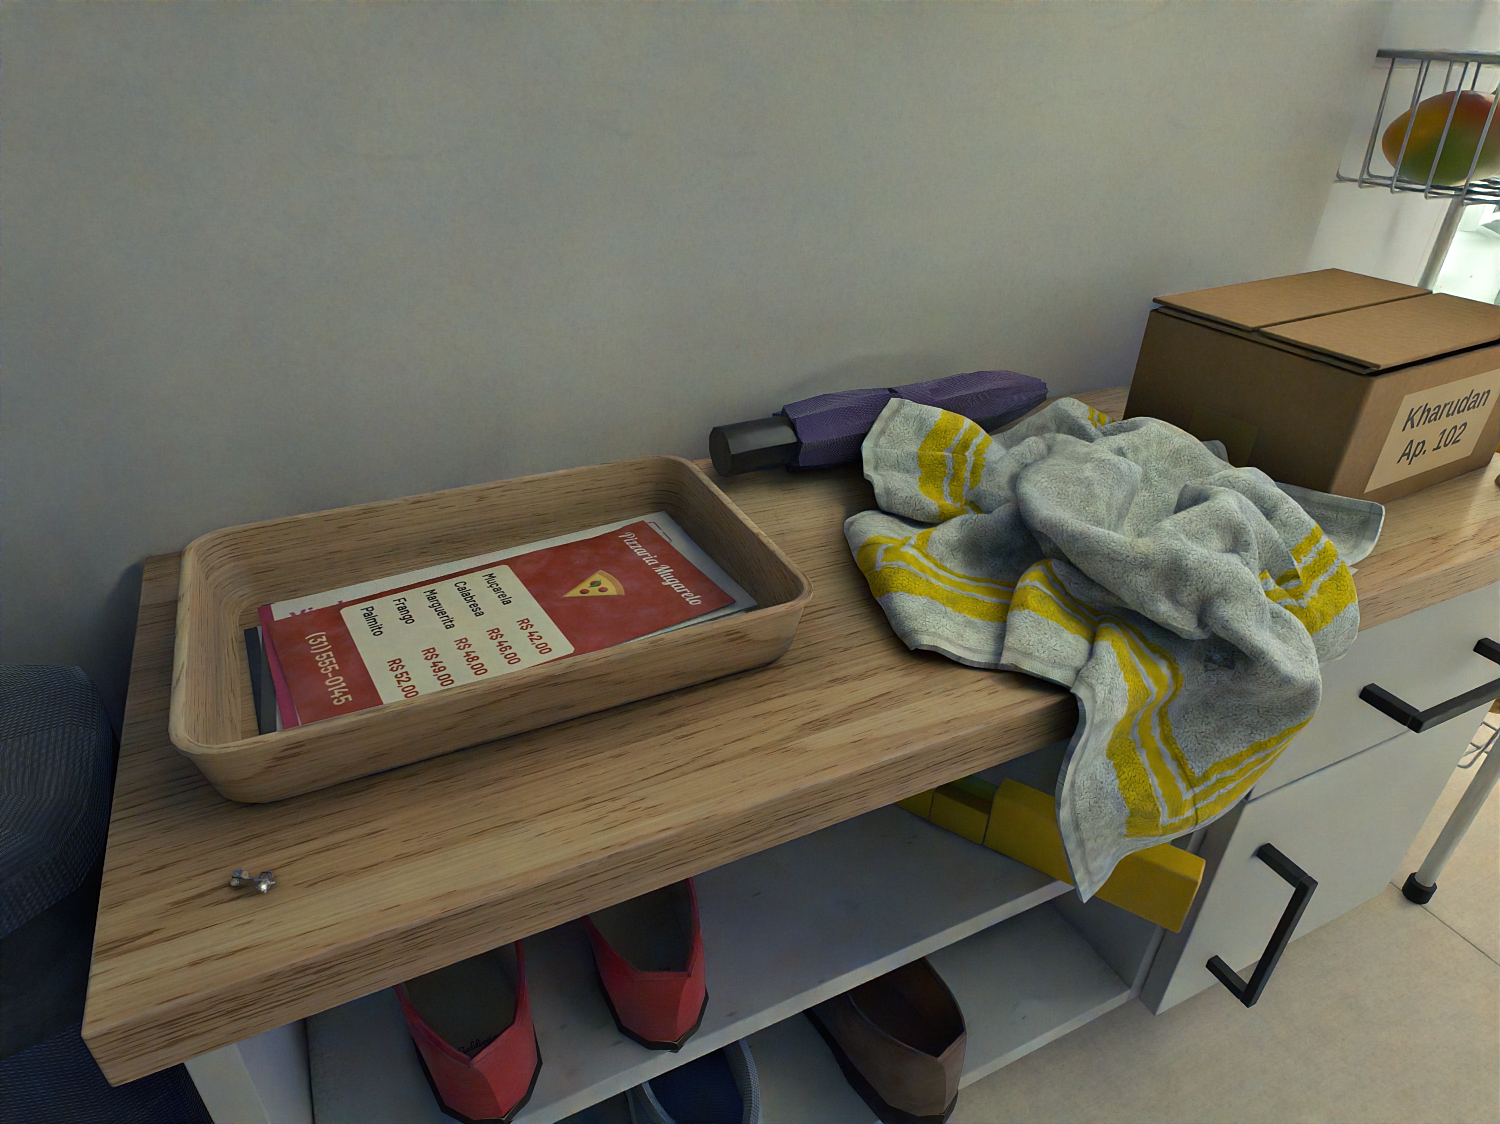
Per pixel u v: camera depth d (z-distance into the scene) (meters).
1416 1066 0.759
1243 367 0.600
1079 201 0.697
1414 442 0.597
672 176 0.552
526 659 0.435
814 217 0.606
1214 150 0.731
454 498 0.515
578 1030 0.516
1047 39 0.619
